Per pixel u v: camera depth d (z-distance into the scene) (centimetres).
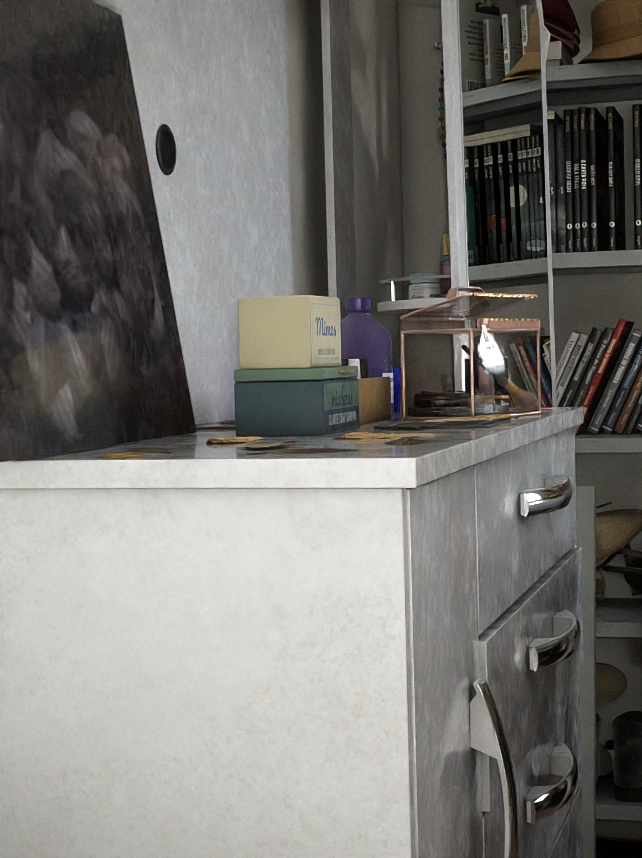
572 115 296.8
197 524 132.4
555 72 287.8
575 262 288.5
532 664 180.1
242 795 132.5
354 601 128.7
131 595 134.5
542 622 192.5
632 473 321.0
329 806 130.2
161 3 190.6
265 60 228.7
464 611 149.8
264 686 131.4
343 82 269.2
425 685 133.4
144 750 134.9
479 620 157.0
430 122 329.7
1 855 139.5
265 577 130.9
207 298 204.4
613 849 315.2
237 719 132.2
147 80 186.1
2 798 139.2
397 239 327.3
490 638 158.9
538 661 179.9
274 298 166.8
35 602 137.3
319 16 274.1
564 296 323.3
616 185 297.3
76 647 136.3
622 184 308.5
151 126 187.0
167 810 134.6
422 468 128.1
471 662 152.8
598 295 321.2
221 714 132.6
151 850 135.2
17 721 138.4
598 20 287.8
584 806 280.9
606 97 314.2
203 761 133.4
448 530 143.3
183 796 134.1
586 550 285.8
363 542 128.2
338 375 171.9
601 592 316.3
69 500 135.8
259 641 131.3
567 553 222.9
